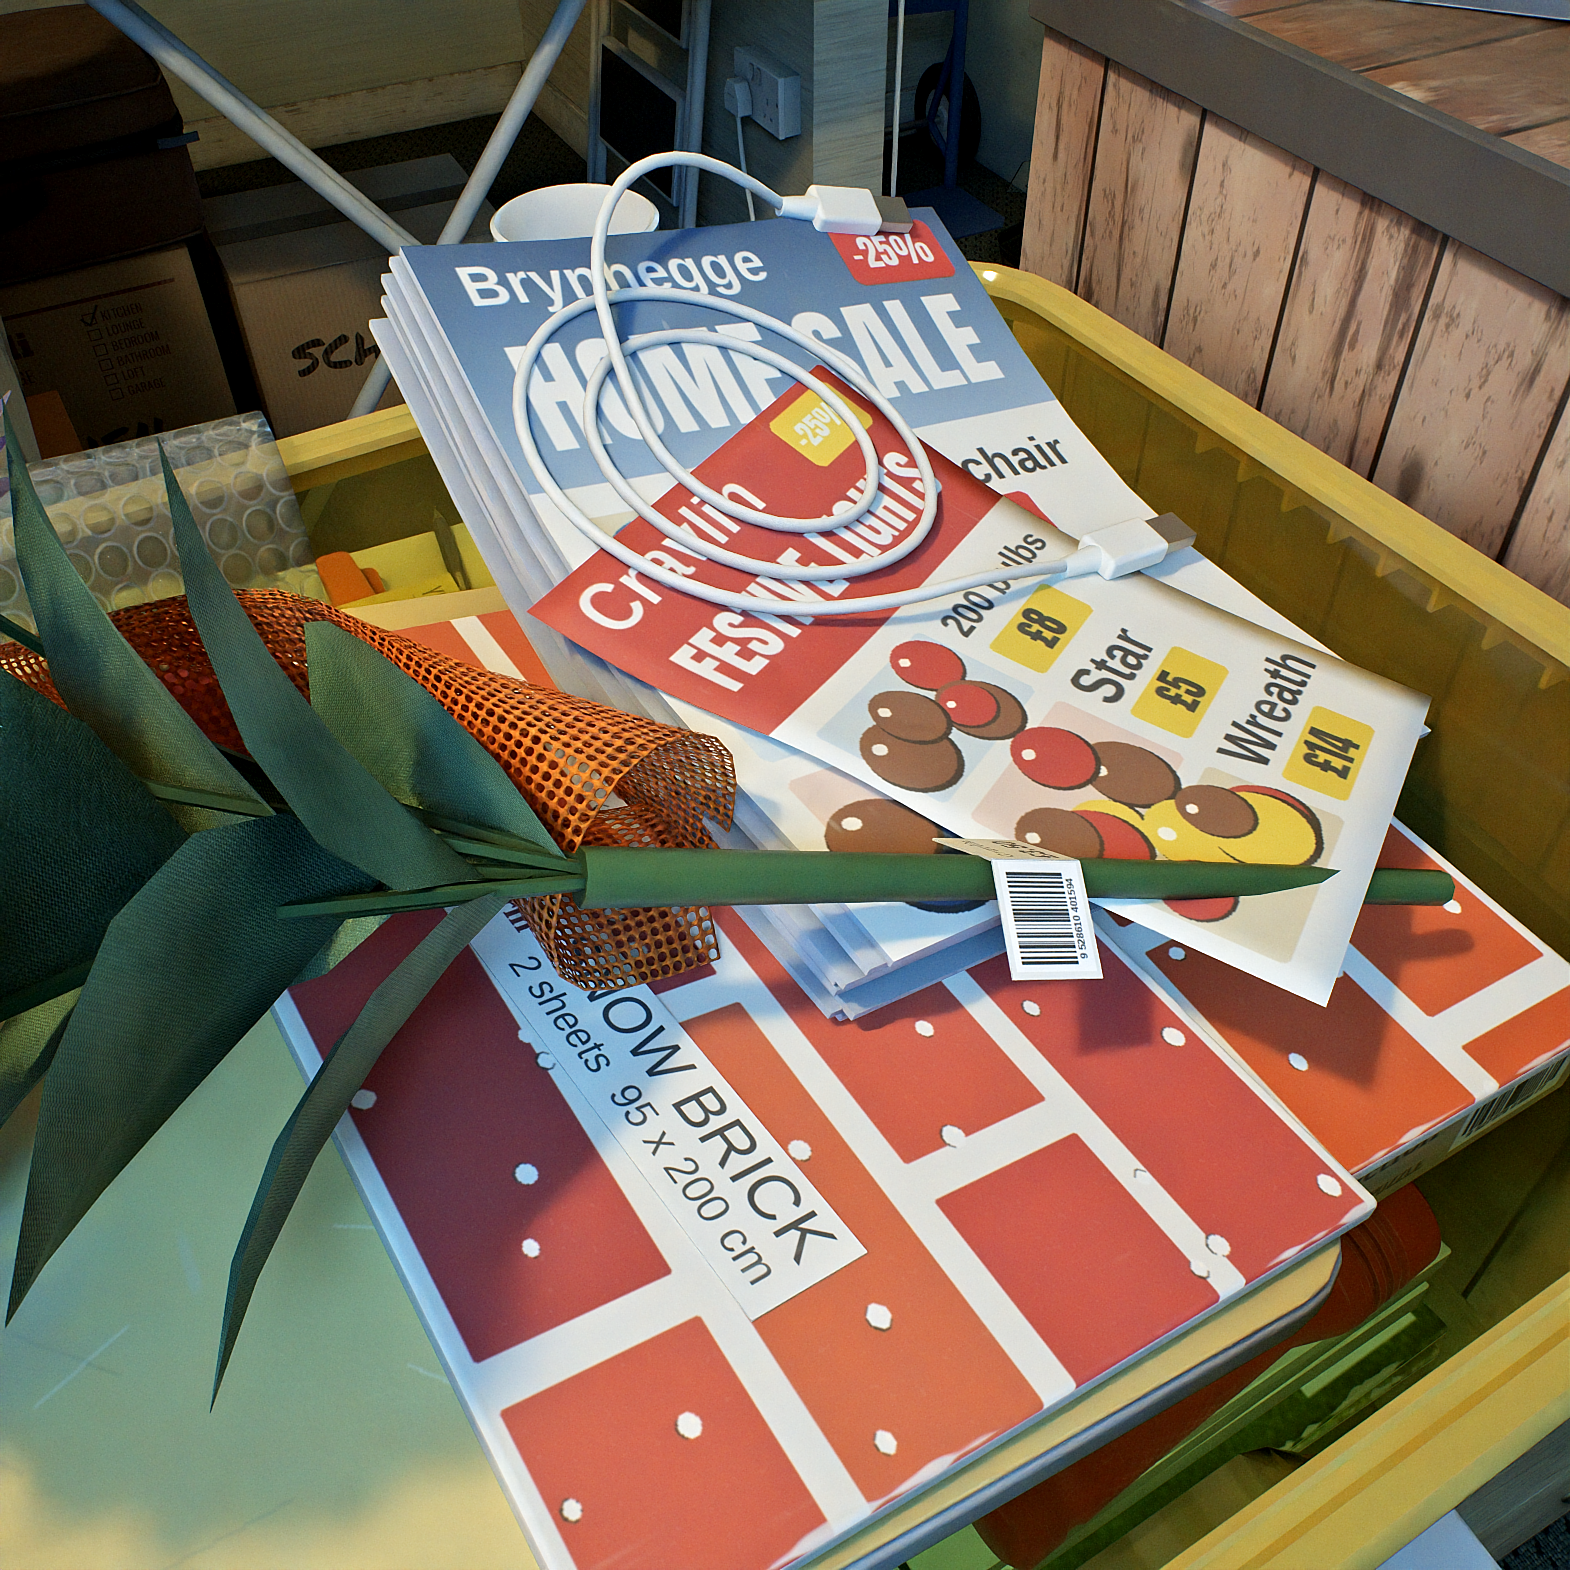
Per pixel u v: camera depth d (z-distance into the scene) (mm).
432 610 443
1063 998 352
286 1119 296
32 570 283
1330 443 476
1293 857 355
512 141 1715
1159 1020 352
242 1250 250
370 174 2292
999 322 505
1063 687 397
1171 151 496
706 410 435
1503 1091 367
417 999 259
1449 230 402
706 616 387
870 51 2121
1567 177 369
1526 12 448
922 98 2920
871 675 384
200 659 339
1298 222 456
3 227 1762
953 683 389
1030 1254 294
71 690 283
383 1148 287
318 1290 269
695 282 457
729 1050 321
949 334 492
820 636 392
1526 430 408
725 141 2429
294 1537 236
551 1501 241
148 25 1439
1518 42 436
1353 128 419
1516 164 378
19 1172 277
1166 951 395
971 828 344
